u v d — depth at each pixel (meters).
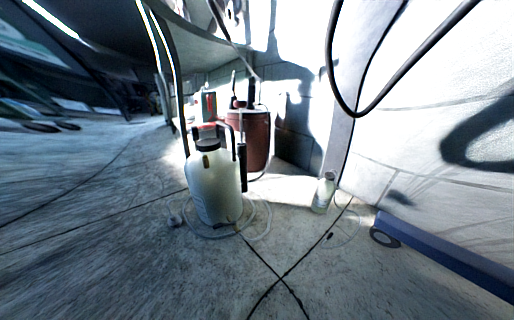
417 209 0.438
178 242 0.393
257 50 0.826
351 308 0.272
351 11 0.434
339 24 0.457
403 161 0.423
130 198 0.559
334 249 0.385
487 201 0.372
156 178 0.729
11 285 0.354
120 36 4.197
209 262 0.347
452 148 0.365
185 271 0.317
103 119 3.292
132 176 0.732
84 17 3.972
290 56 0.657
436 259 0.308
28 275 0.362
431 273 0.351
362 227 0.451
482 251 0.409
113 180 0.690
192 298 0.274
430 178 0.398
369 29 0.404
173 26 0.568
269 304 0.266
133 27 3.608
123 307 0.281
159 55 0.862
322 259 0.358
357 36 0.423
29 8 4.600
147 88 6.009
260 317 0.252
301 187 0.710
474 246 0.411
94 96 5.338
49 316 0.300
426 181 0.404
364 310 0.274
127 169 0.810
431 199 0.412
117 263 0.342
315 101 0.660
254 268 0.342
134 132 1.911
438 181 0.392
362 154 0.545
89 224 0.452
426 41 0.289
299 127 0.800
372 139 0.488
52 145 1.196
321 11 0.491
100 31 4.315
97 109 2.966
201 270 0.323
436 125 0.366
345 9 0.444
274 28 0.665
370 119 0.470
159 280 0.302
